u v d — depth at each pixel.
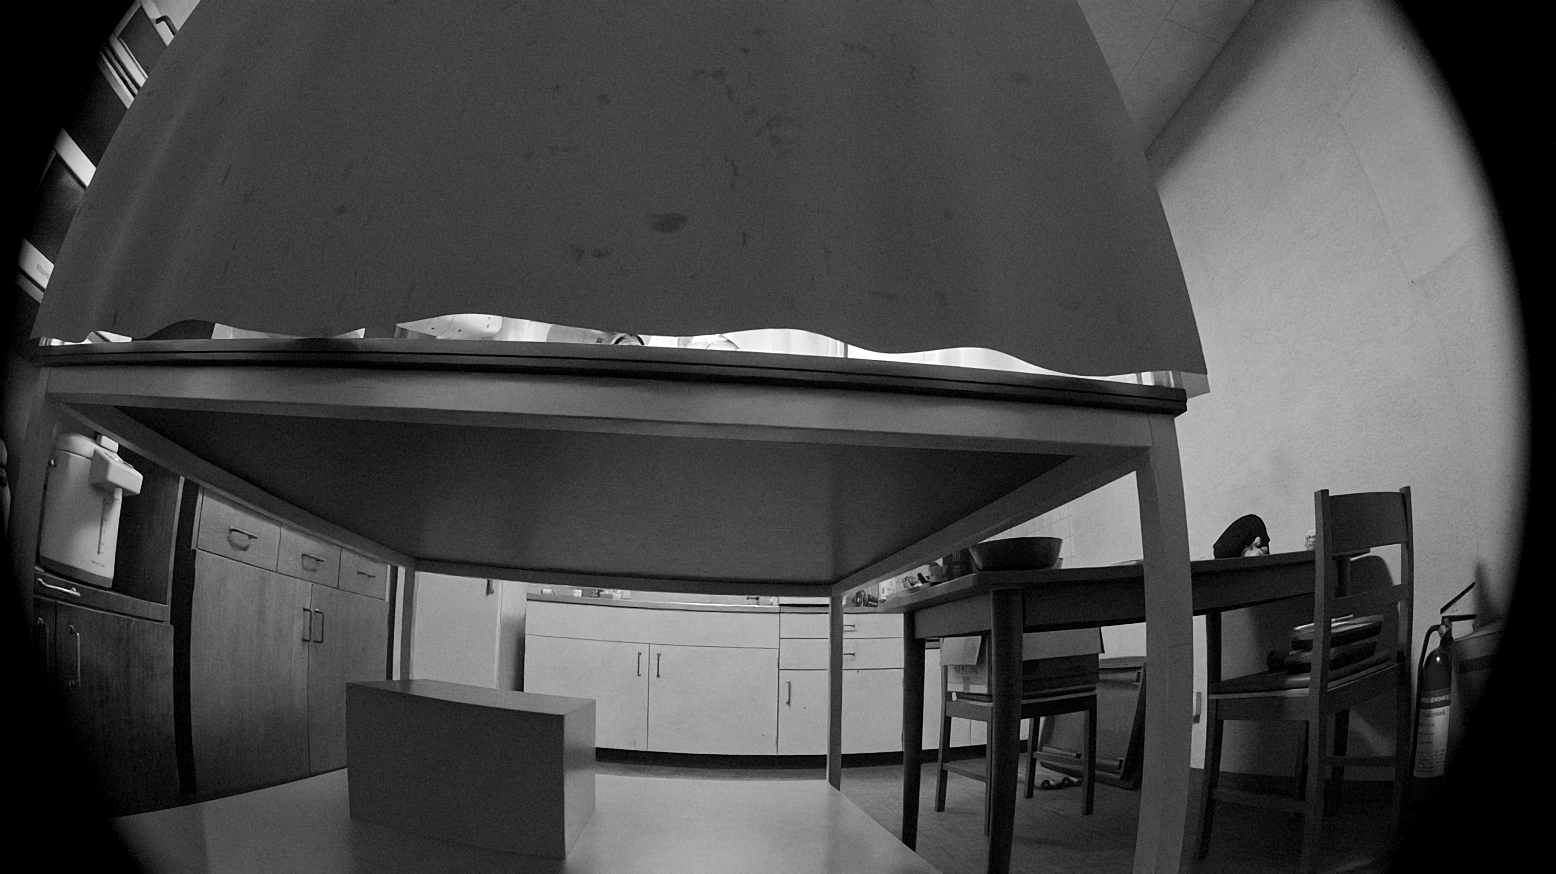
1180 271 0.548
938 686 3.282
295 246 0.485
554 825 0.914
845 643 3.318
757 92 0.548
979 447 0.544
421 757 0.917
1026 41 0.651
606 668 3.186
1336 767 1.118
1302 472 1.602
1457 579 0.922
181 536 1.170
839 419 0.513
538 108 0.516
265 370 0.472
